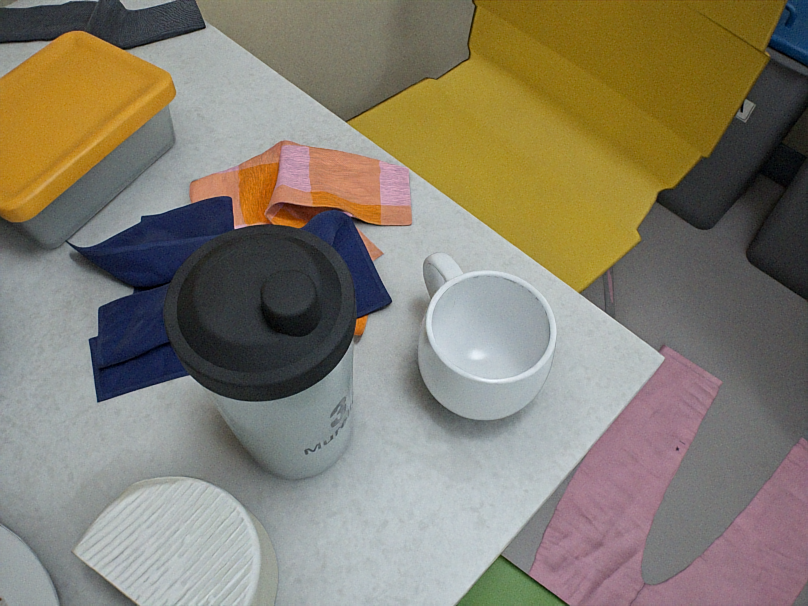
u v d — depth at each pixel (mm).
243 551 369
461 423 472
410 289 531
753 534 1153
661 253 1479
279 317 293
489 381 399
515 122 1039
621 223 940
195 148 607
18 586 390
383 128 1026
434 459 457
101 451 454
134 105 534
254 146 610
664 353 1342
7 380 480
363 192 580
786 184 1584
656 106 904
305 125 626
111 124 522
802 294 1416
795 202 1286
